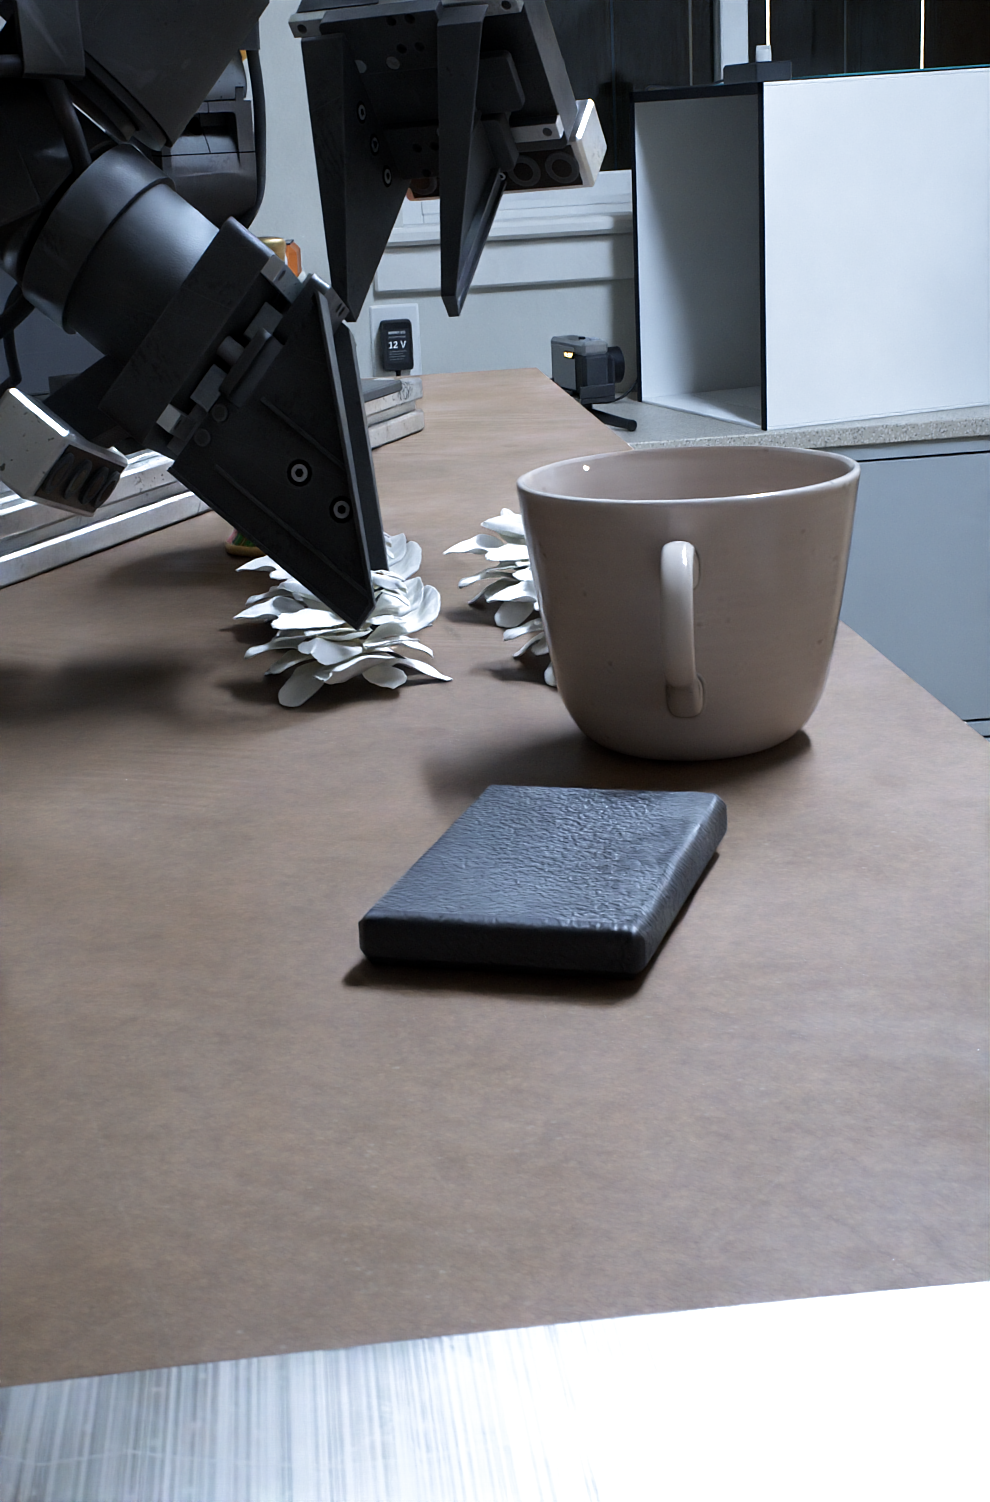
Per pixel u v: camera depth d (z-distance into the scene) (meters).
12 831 0.607
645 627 0.611
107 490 0.795
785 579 0.609
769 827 0.576
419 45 0.872
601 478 0.684
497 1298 0.353
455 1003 0.472
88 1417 0.235
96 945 0.518
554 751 0.656
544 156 0.941
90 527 1.003
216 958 0.505
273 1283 0.362
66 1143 0.417
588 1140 0.406
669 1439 0.225
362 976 0.490
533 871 0.507
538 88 0.888
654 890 0.491
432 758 0.655
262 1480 0.222
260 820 0.605
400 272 3.097
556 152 0.937
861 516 2.741
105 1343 0.347
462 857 0.519
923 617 2.779
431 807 0.608
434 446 1.292
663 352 3.052
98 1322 0.353
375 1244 0.372
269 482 0.726
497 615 0.824
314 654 0.717
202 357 0.710
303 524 0.726
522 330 3.148
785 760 0.634
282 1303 0.356
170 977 0.495
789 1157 0.395
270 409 0.725
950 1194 0.379
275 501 0.726
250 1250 0.373
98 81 0.739
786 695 0.625
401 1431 0.229
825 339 2.717
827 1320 0.246
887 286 2.734
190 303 0.708
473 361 3.151
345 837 0.586
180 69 0.744
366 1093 0.430
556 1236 0.372
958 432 2.723
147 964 0.504
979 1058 0.432
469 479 1.166
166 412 0.709
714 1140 0.403
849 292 2.716
